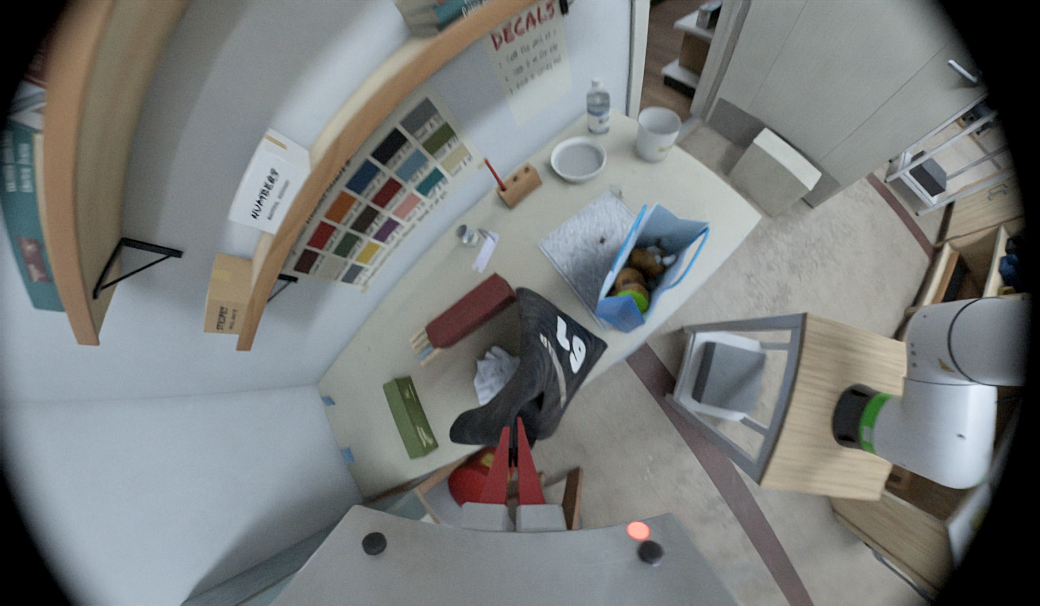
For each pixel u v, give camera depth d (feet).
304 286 1.611
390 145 1.228
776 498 1.824
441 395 1.953
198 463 0.971
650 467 3.000
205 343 1.136
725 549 1.950
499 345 1.818
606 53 1.319
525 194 1.903
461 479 2.998
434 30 0.561
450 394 1.920
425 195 1.748
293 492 1.615
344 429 2.471
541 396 0.925
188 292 0.835
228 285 0.833
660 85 3.801
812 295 2.197
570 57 1.258
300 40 0.484
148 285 0.577
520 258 1.864
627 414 3.359
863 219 1.620
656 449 3.034
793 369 0.893
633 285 1.071
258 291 0.858
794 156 1.797
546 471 3.679
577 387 1.244
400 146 1.276
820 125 1.309
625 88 1.776
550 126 1.831
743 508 2.069
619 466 3.215
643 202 1.536
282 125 0.726
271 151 0.571
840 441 0.547
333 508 1.838
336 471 2.242
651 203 1.510
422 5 0.482
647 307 1.053
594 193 1.701
